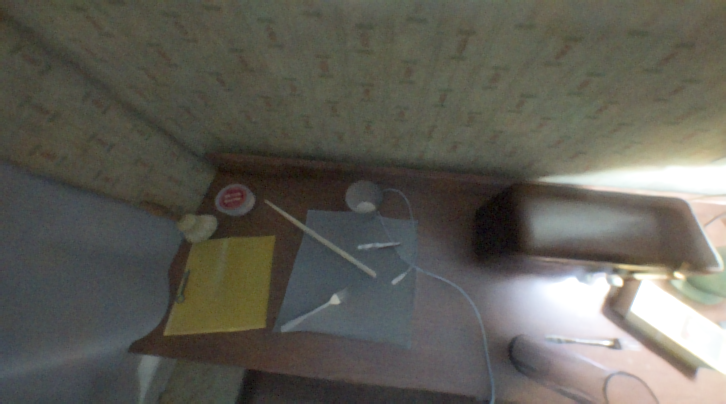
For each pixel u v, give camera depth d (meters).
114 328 0.398
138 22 0.308
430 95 0.373
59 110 0.382
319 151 0.570
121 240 0.441
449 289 0.513
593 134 0.418
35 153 0.361
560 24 0.260
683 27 0.251
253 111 0.455
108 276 0.406
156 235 0.507
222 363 0.451
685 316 0.450
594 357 0.457
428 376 0.443
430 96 0.375
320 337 0.471
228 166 0.612
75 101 0.401
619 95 0.337
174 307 0.494
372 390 1.138
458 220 0.587
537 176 0.575
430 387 0.435
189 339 0.469
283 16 0.282
